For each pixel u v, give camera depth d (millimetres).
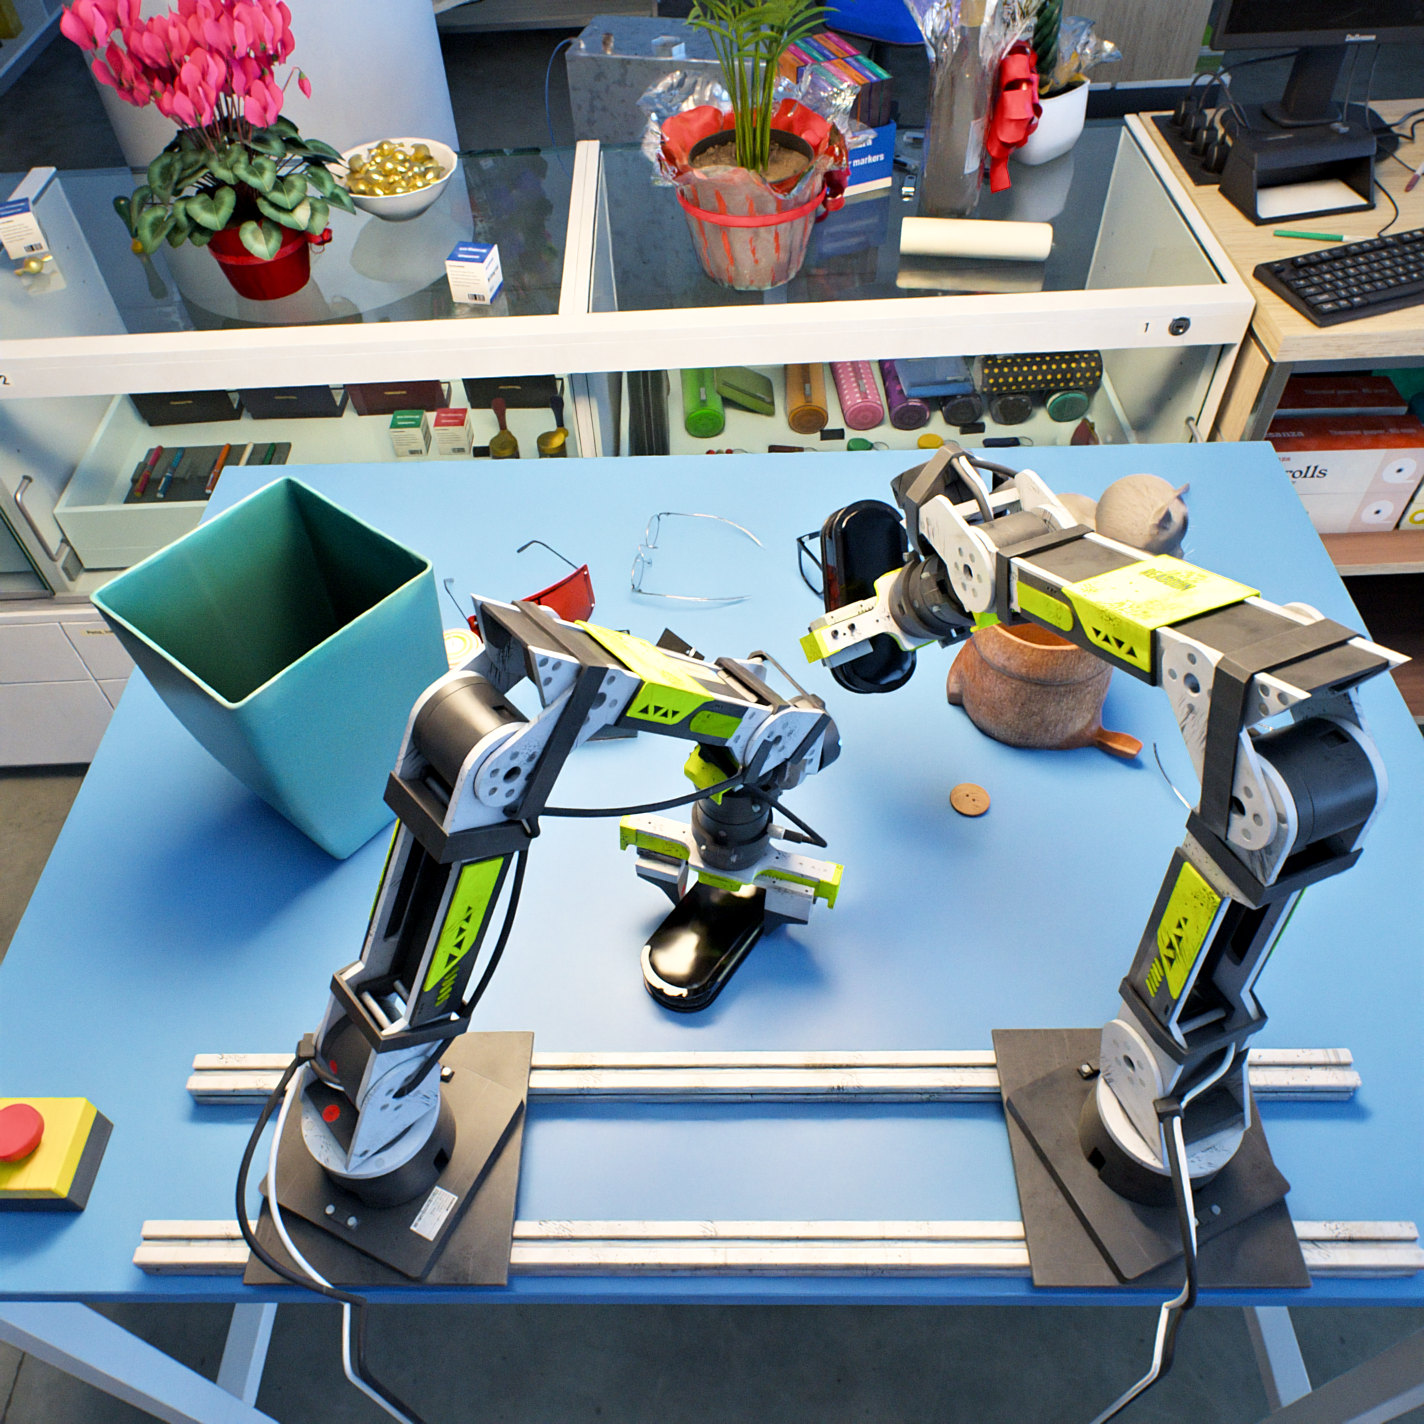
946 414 2074
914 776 1125
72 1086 951
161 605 981
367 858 1087
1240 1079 753
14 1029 986
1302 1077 885
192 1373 1268
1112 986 973
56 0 5077
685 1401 1567
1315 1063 893
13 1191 849
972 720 1161
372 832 1090
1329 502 1838
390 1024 746
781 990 982
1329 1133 886
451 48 4796
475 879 676
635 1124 912
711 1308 1641
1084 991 971
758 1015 968
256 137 1536
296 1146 859
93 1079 954
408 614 937
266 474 1480
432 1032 736
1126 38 3928
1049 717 1092
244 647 1067
